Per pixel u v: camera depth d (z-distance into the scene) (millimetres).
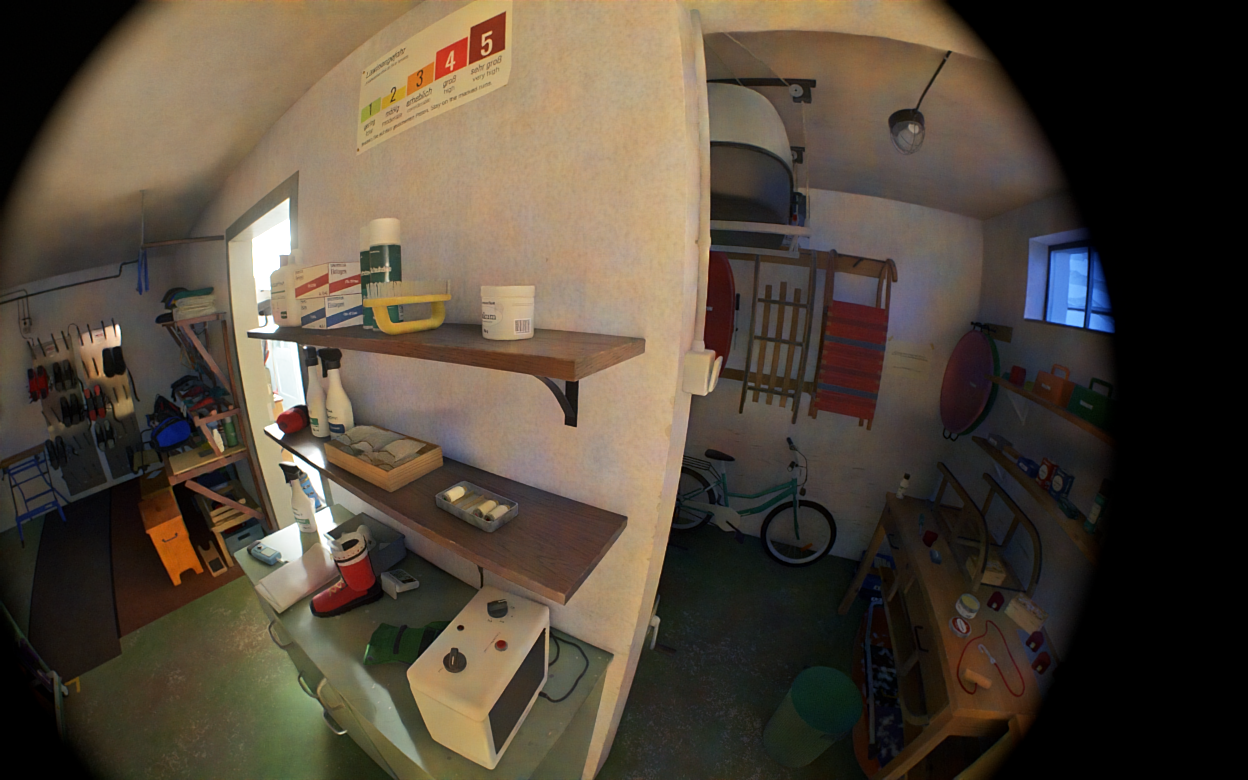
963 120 513
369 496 686
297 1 434
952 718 435
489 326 500
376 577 898
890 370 1728
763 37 588
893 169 1083
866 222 1582
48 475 1754
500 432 754
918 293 1513
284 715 1150
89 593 1321
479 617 573
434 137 645
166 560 1636
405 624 816
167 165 992
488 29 505
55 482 1972
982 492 1131
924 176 1008
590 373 403
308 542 1074
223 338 1768
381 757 835
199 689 1114
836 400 1716
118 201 1086
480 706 419
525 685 559
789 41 568
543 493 717
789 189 849
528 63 497
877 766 703
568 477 693
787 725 972
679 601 1963
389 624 810
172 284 2933
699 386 558
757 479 2390
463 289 708
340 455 775
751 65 733
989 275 1140
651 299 525
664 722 1268
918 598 870
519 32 482
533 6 449
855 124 862
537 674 611
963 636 602
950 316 1420
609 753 1154
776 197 770
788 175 804
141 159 833
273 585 844
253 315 1718
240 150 1138
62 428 2017
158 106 584
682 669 1525
